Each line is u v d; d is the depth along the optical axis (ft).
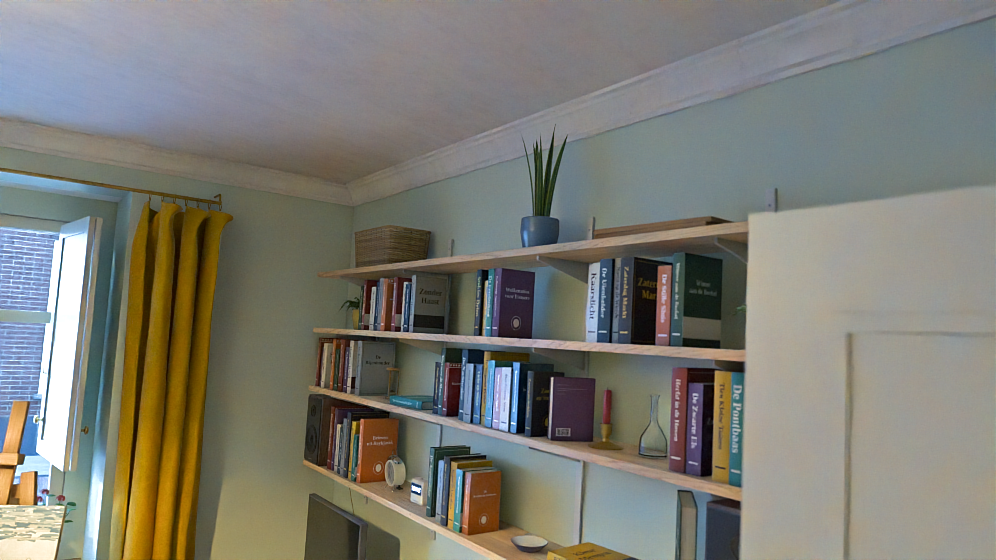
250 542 10.363
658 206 6.118
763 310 2.690
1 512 6.842
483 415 6.776
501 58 5.845
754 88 5.422
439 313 8.302
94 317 10.514
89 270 9.009
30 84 7.176
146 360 9.075
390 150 9.000
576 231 6.972
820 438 2.459
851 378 2.390
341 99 7.110
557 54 5.701
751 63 5.315
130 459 9.407
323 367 10.129
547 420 6.262
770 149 5.260
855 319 2.384
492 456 7.770
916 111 4.426
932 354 2.190
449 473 7.131
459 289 8.657
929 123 4.355
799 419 2.529
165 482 9.073
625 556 5.786
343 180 10.967
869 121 4.665
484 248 8.289
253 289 10.515
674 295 4.976
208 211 9.802
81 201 10.462
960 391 2.117
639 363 6.128
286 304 10.813
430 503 7.431
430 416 7.438
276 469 10.633
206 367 9.445
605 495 6.312
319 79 6.573
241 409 10.349
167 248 9.124
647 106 6.211
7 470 7.002
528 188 7.690
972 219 2.134
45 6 5.332
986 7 4.100
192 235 9.331
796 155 5.079
